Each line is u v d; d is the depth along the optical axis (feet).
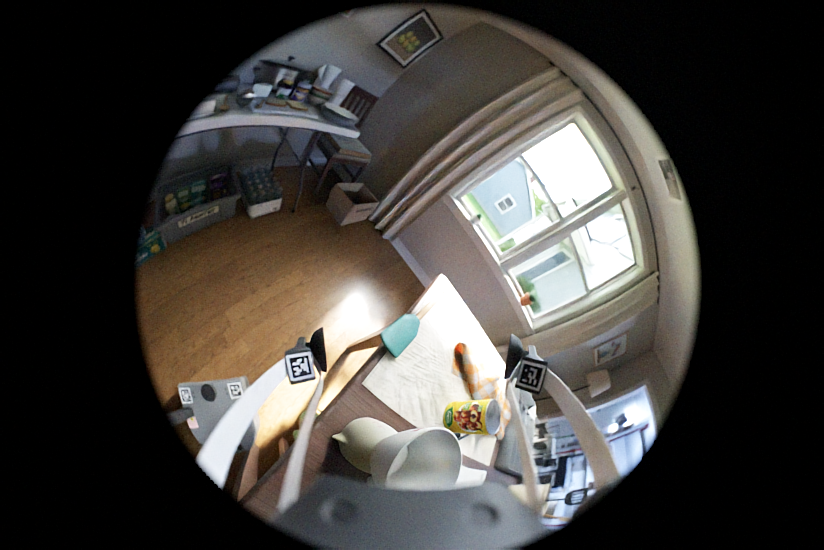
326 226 3.862
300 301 2.720
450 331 1.425
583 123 1.510
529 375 0.281
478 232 4.126
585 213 2.633
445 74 2.193
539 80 1.239
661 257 1.365
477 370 1.394
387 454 0.304
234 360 1.423
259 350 1.820
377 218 5.075
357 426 0.529
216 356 1.198
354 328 3.325
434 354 1.164
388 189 4.713
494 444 1.117
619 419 2.151
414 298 5.102
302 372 0.280
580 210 2.889
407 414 0.787
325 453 0.417
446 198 4.125
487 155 3.024
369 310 3.796
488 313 5.203
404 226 4.888
